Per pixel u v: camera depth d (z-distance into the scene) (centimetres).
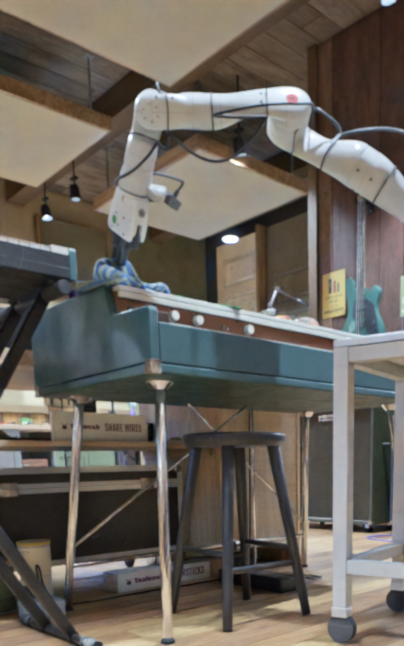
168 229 593.1
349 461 143.0
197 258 764.6
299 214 669.1
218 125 137.1
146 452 266.8
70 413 196.1
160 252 727.4
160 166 470.4
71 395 176.1
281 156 559.4
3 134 425.3
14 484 200.9
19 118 405.9
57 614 150.1
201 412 239.3
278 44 409.2
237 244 736.3
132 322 139.9
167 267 736.9
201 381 153.7
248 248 724.6
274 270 701.3
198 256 765.2
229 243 745.6
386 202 141.9
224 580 163.1
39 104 391.1
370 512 383.9
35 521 207.7
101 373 153.0
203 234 608.3
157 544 243.3
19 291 143.6
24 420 628.8
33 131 423.0
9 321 149.1
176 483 245.5
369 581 231.4
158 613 186.3
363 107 393.4
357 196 398.2
